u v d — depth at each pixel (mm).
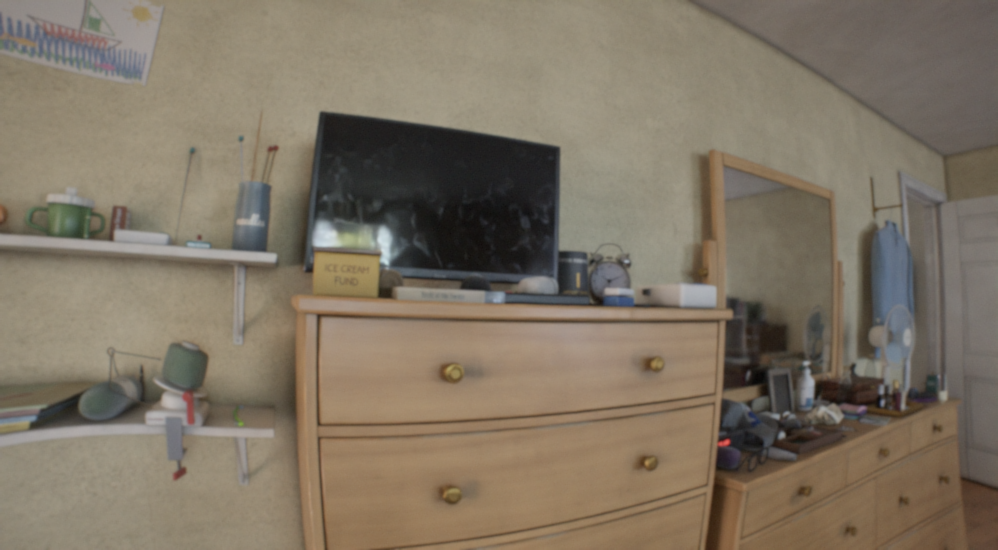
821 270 1940
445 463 726
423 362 722
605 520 854
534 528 792
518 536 773
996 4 1570
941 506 1602
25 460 810
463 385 748
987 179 2889
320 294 707
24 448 810
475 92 1328
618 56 1569
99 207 886
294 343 1083
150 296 931
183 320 965
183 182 978
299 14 1112
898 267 2244
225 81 1027
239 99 1043
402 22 1240
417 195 1007
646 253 1562
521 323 798
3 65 833
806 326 1862
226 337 1010
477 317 754
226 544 957
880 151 2528
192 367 807
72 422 711
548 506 801
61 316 844
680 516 939
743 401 1755
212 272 1004
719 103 1789
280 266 1079
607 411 866
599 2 1554
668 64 1676
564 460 820
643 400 903
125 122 916
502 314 769
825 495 1186
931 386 1763
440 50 1287
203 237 997
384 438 689
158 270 943
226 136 1028
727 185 1663
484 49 1347
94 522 848
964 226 2862
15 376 809
